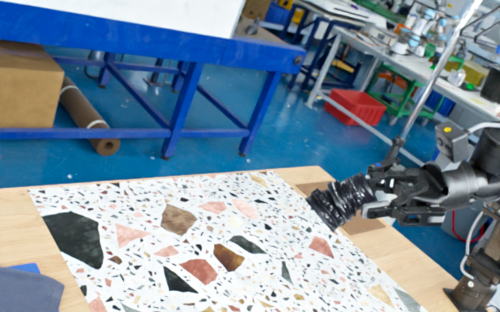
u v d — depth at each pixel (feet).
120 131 9.032
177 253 3.411
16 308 2.531
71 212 3.386
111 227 3.400
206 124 12.359
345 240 4.375
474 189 2.299
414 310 3.828
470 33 19.511
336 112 16.622
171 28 8.274
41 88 8.683
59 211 3.351
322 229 4.398
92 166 8.935
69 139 9.451
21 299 2.589
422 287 4.162
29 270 2.794
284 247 3.939
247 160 11.420
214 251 3.576
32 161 8.418
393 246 4.598
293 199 4.690
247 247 3.762
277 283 3.516
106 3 7.363
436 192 2.292
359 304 3.645
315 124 15.324
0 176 7.775
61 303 2.706
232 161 11.103
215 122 12.671
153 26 8.049
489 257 3.965
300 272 3.727
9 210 3.191
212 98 12.212
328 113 16.791
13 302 2.556
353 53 28.524
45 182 8.049
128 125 10.815
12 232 3.033
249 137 11.232
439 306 4.005
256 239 3.897
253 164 11.351
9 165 8.098
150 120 11.421
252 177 4.780
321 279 3.745
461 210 11.581
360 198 2.206
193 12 8.360
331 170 12.660
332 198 2.246
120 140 10.118
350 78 19.145
